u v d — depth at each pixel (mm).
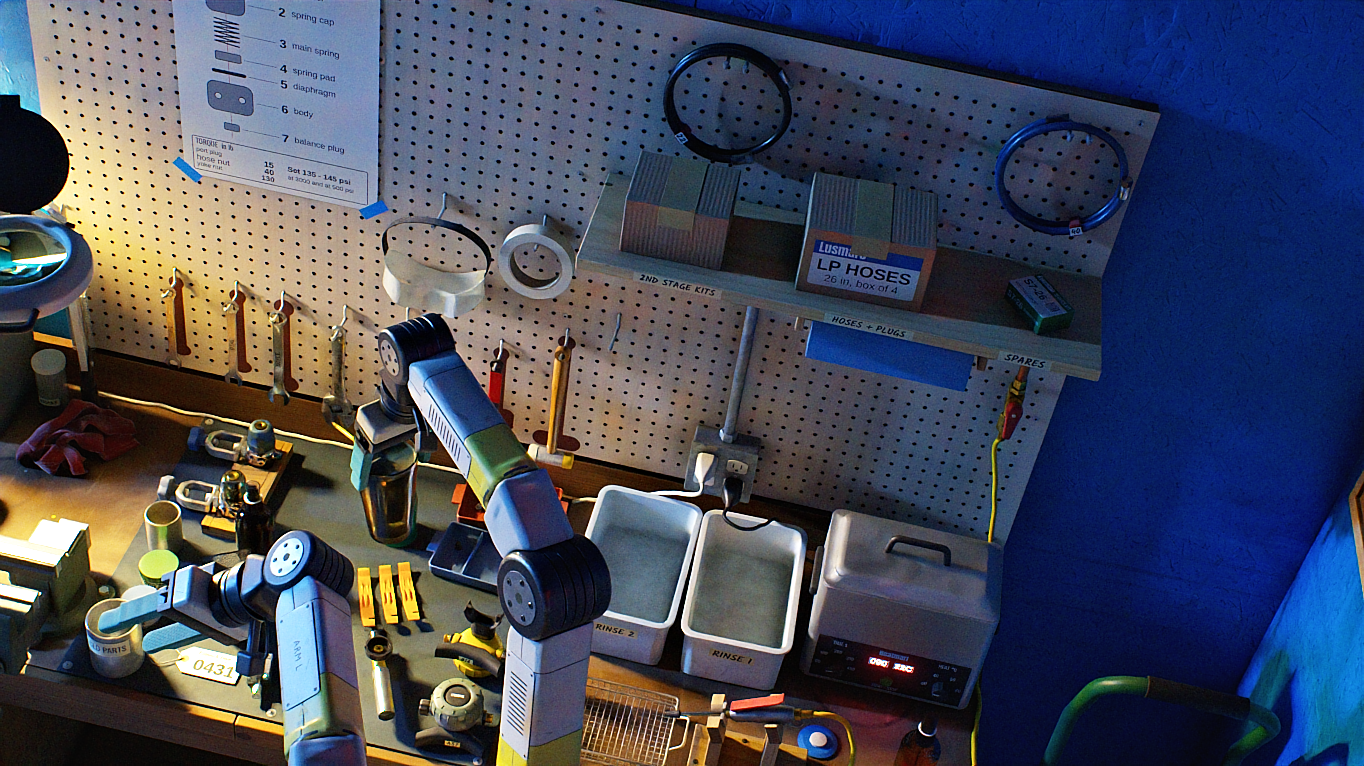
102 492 2795
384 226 2621
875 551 2590
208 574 1927
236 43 2458
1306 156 2295
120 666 2513
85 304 2750
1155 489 2706
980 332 2314
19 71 2596
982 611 2541
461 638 2606
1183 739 3059
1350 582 2513
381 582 2718
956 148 2354
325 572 1865
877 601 2548
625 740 2563
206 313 2802
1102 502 2743
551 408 2744
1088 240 2415
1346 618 2497
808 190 2440
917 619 2557
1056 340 2322
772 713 2460
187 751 3257
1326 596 2601
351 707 1761
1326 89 2230
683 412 2749
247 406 2924
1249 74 2236
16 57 2580
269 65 2472
